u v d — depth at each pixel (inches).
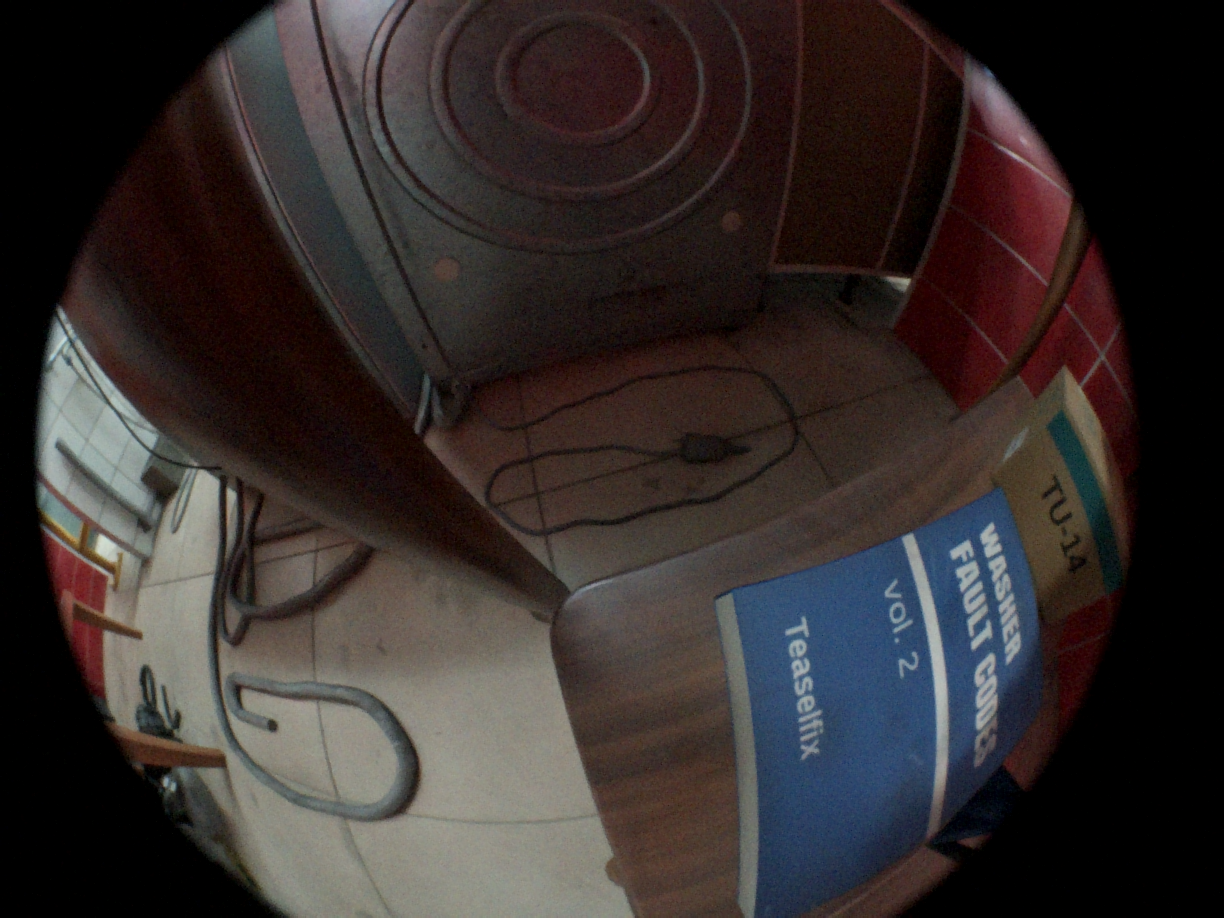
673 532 14.51
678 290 17.60
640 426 17.96
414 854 5.74
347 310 12.57
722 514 14.67
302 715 9.62
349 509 2.07
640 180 11.50
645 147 10.17
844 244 16.71
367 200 8.89
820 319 22.60
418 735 9.93
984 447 5.92
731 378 19.35
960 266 11.05
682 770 3.77
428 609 13.42
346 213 8.90
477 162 9.26
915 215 13.35
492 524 4.28
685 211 13.17
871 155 9.82
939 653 2.88
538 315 16.97
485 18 3.64
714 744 3.97
